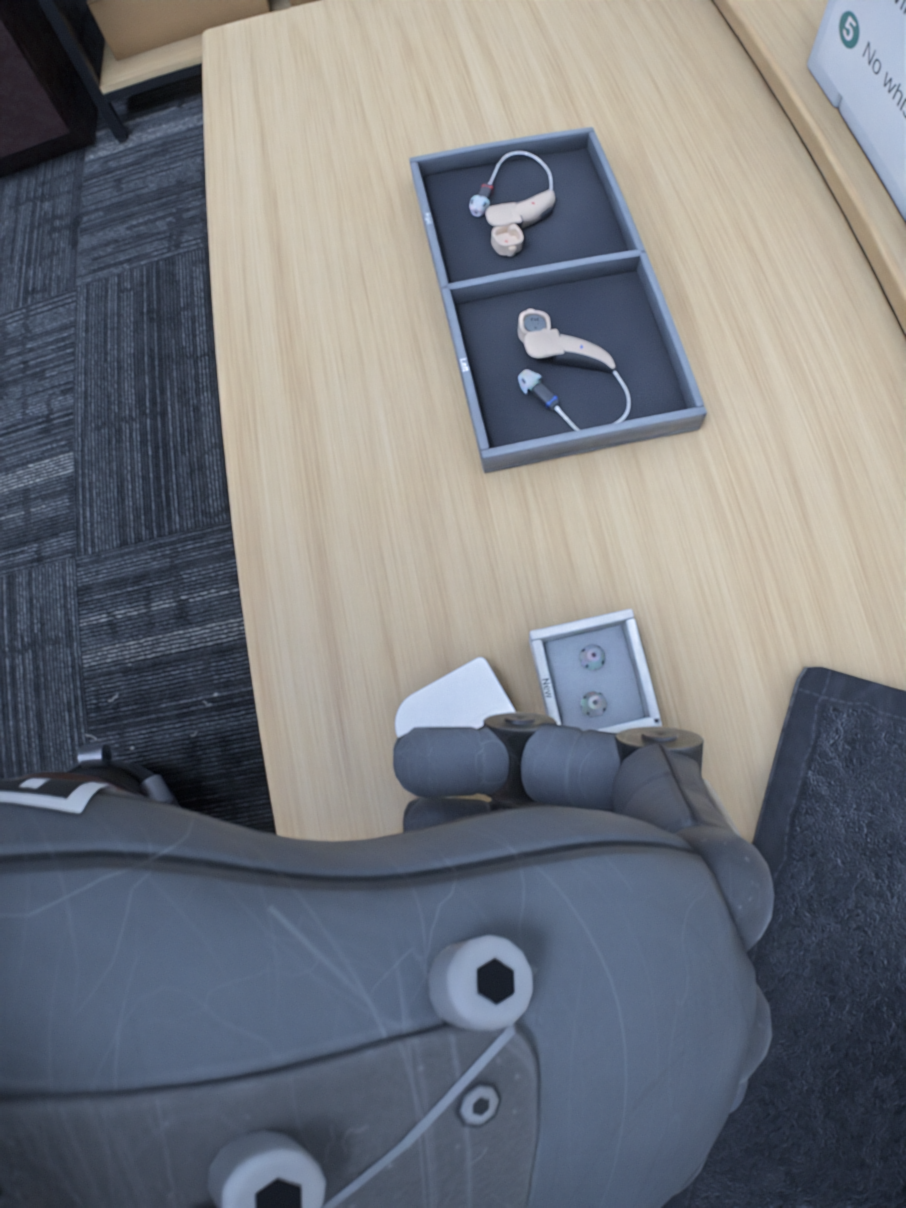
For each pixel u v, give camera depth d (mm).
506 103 312
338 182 304
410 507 261
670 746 105
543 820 63
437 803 124
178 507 1090
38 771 994
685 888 62
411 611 251
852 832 216
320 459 268
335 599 254
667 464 260
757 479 256
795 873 214
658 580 249
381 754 239
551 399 261
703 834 73
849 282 277
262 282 292
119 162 1304
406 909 50
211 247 300
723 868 68
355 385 275
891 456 256
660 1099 54
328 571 257
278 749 241
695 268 281
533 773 115
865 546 247
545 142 291
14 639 1051
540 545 255
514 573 253
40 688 1028
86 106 1294
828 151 278
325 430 271
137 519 1089
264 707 245
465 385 258
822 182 292
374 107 316
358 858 54
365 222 297
